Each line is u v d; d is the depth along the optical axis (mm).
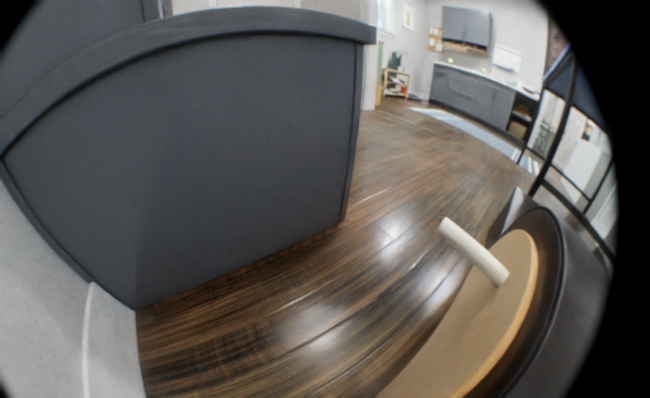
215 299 362
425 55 2522
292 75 221
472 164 769
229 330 314
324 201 420
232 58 174
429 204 533
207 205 287
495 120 1659
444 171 695
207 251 343
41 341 71
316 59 217
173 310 340
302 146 306
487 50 1196
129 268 270
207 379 242
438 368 133
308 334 304
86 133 131
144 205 230
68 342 118
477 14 870
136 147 181
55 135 102
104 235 213
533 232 118
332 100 274
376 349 266
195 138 217
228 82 193
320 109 276
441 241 420
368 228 480
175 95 171
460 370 94
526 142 695
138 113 159
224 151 249
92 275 228
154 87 152
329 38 200
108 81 115
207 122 213
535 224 119
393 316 306
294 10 145
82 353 132
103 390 121
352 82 265
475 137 1242
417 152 839
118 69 114
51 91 66
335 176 388
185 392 218
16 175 75
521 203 267
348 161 377
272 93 227
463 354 111
